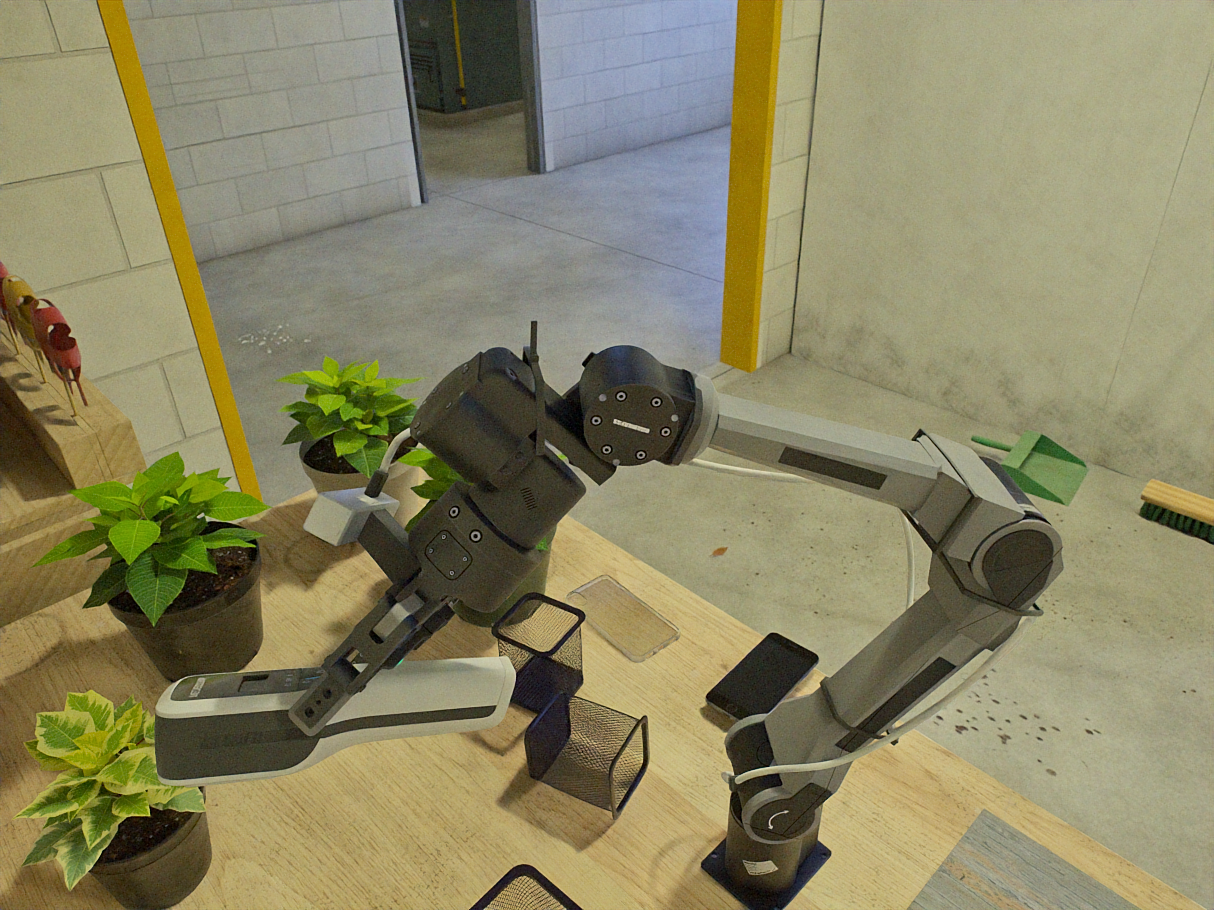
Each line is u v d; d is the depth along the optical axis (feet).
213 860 2.670
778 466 1.776
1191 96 7.700
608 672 3.279
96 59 5.321
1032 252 9.202
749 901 2.498
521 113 26.892
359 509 1.739
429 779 2.897
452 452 1.676
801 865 2.587
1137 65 7.902
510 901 2.294
